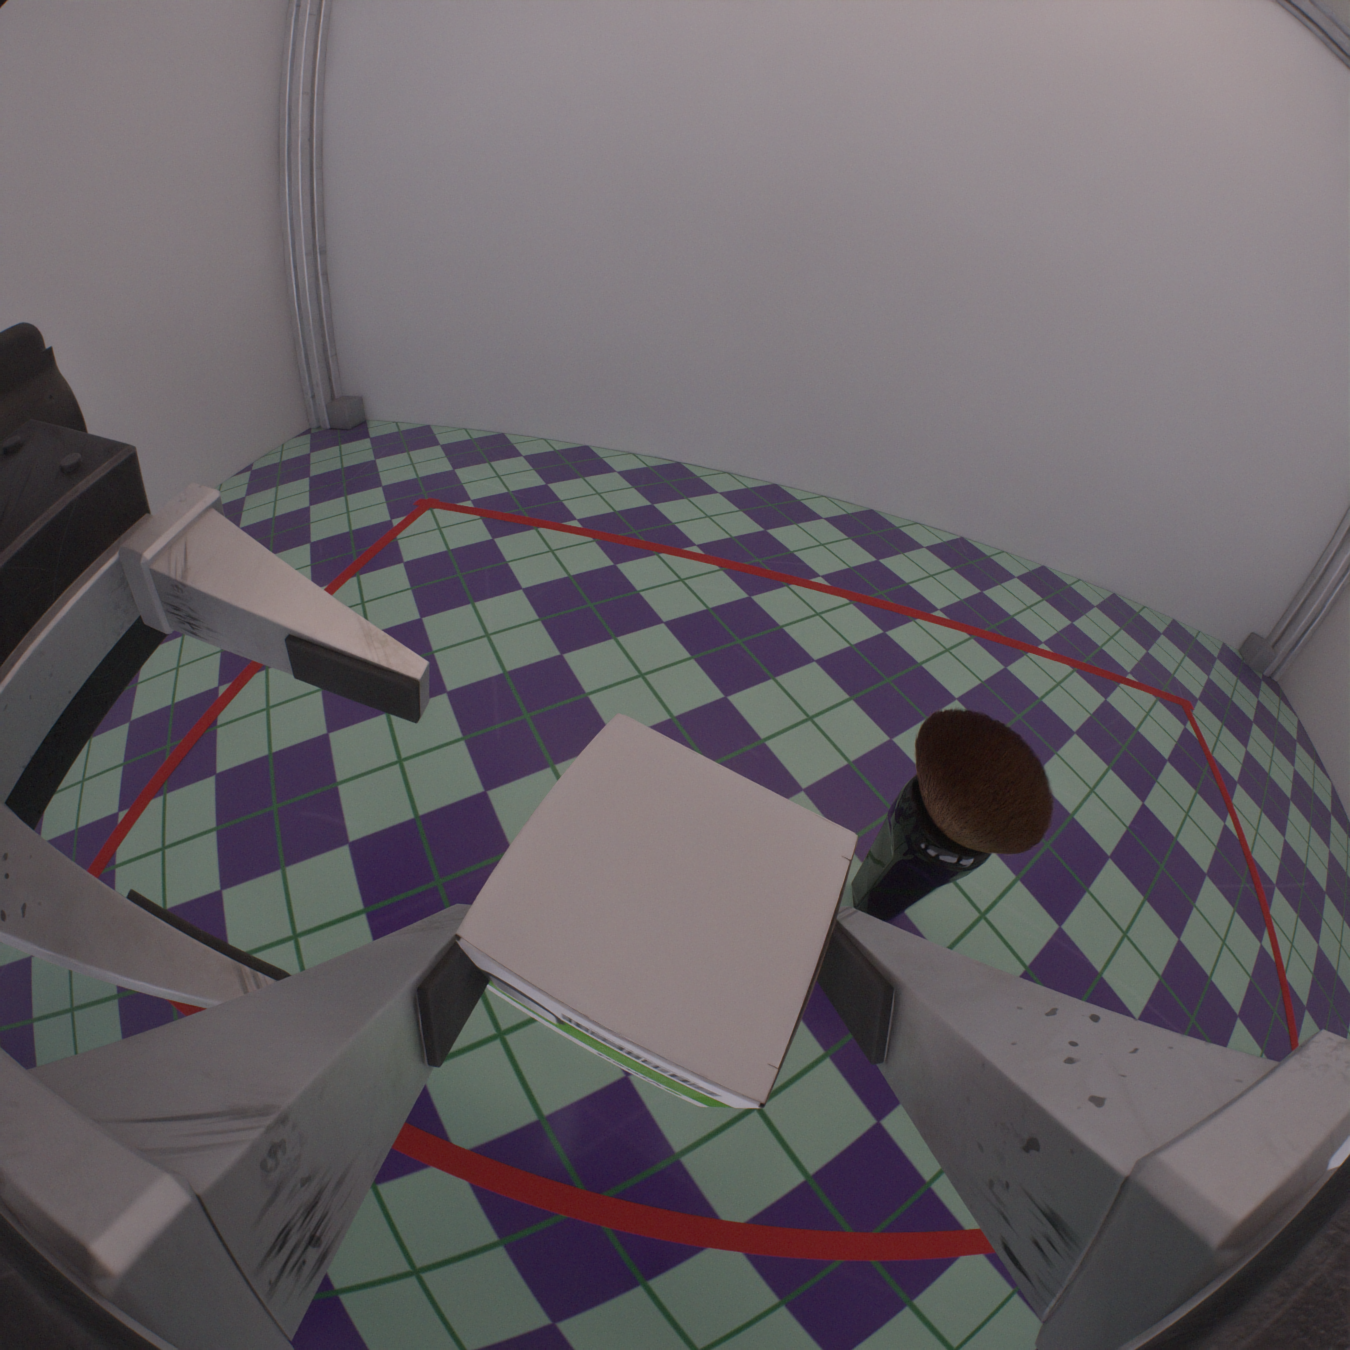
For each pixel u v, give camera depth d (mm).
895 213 372
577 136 370
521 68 318
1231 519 441
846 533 533
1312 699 432
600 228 436
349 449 565
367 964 60
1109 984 231
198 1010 168
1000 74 245
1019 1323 107
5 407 71
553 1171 162
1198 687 451
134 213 227
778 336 482
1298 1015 194
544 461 568
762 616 418
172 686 292
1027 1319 108
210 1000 53
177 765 253
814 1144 179
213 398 439
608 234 440
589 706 334
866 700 368
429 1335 100
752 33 275
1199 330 332
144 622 98
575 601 403
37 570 62
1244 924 253
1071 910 265
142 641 105
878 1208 158
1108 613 519
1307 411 317
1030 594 512
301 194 387
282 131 324
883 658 402
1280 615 481
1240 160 188
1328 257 192
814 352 484
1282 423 343
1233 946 242
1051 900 270
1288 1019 194
